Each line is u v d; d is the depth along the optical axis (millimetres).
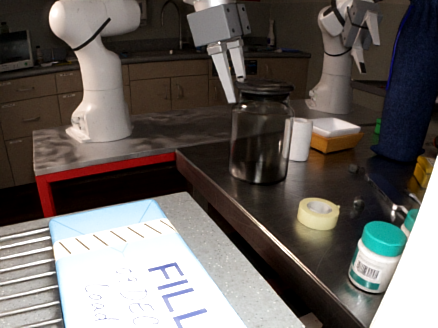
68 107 2234
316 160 618
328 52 1063
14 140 2234
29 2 2285
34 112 2182
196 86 2414
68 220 253
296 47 2645
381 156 632
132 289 186
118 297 181
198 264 202
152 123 1067
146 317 168
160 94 2371
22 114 2164
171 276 194
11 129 2191
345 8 635
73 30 760
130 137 953
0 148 2231
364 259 307
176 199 423
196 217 385
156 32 2677
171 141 905
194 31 461
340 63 1053
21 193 2513
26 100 2127
